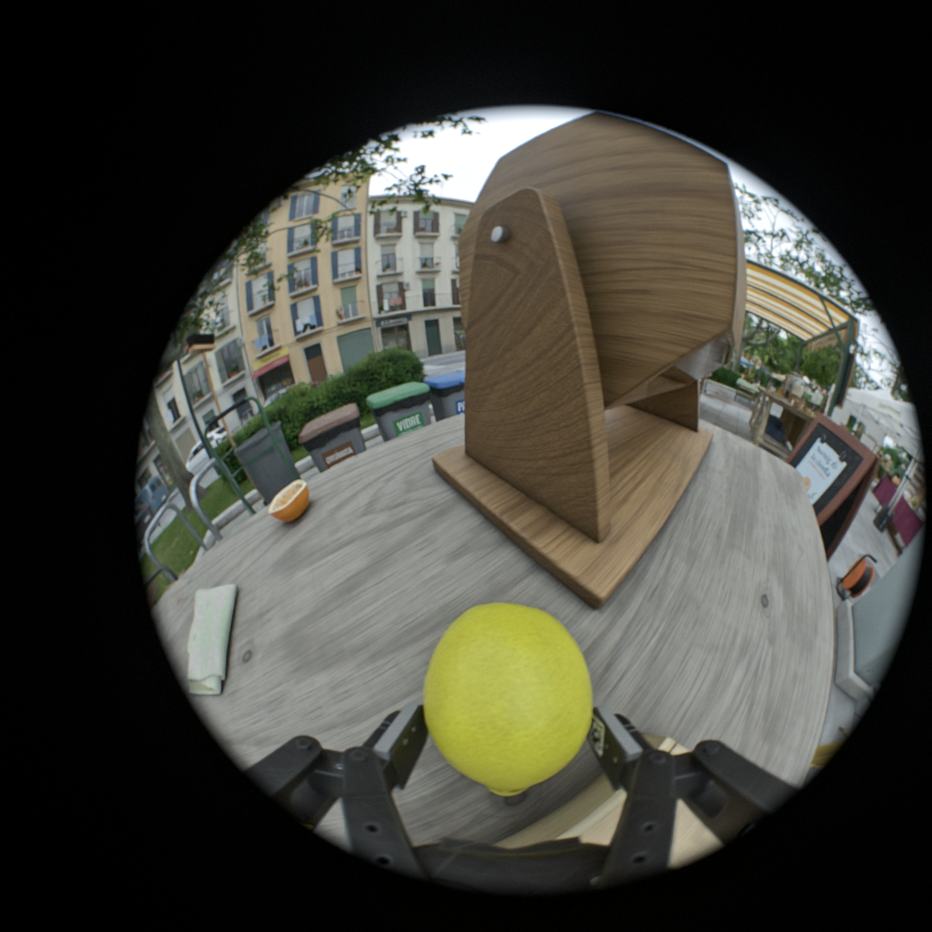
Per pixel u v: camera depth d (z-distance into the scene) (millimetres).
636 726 85
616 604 152
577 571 153
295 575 153
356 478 285
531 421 163
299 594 139
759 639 106
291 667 87
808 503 229
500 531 209
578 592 153
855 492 351
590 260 94
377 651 118
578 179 50
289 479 976
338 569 167
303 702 71
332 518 219
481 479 238
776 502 233
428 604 152
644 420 385
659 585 160
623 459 269
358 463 320
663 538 197
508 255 96
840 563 736
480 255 108
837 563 749
